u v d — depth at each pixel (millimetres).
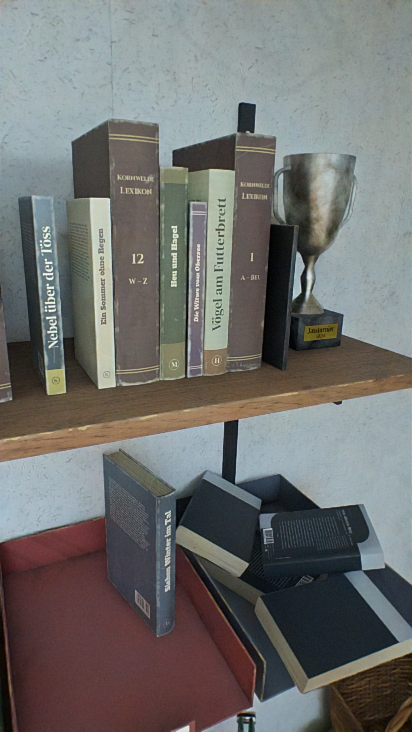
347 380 515
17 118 561
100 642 604
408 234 883
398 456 1063
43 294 421
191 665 576
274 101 694
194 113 649
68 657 582
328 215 580
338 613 590
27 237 453
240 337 523
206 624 626
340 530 698
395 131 803
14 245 599
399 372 546
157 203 443
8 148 566
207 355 510
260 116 691
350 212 636
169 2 596
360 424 977
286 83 694
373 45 738
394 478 1080
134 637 612
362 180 802
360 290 872
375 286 885
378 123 783
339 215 588
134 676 561
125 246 440
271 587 663
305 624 569
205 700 535
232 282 501
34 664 572
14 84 550
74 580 704
